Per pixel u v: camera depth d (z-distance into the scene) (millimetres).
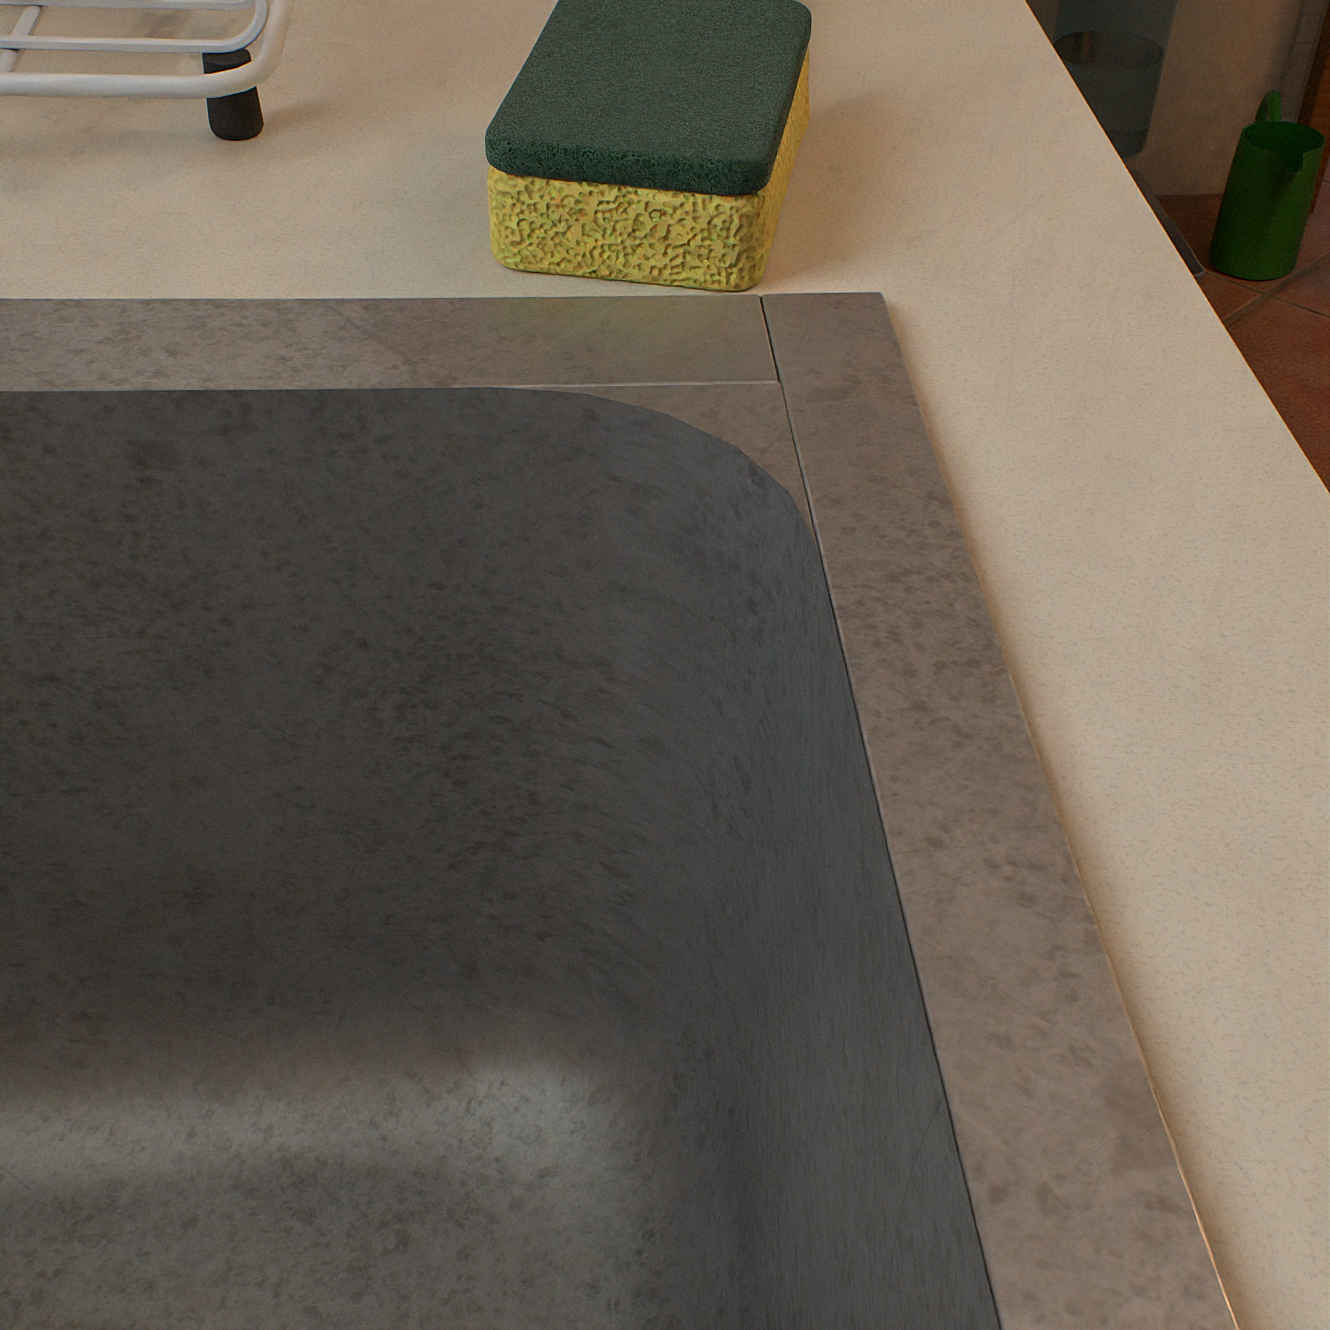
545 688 421
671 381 381
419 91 511
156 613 404
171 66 518
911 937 261
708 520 375
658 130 414
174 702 418
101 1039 468
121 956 462
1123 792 293
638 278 423
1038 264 437
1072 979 255
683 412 372
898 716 298
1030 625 326
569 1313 430
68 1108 467
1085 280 431
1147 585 336
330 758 431
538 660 416
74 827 437
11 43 467
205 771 430
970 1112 237
